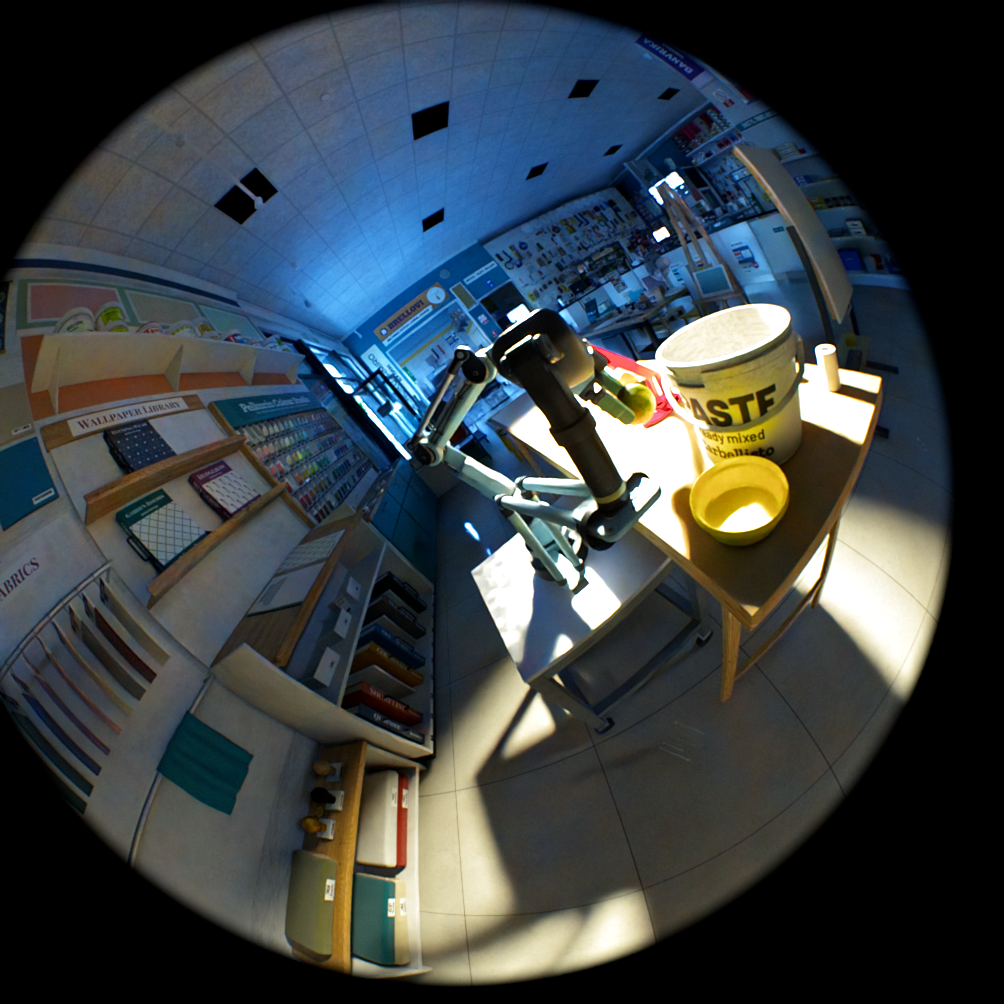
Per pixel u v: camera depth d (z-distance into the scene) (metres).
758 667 0.483
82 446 0.595
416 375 12.105
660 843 0.249
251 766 0.591
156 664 0.567
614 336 4.942
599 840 0.369
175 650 0.674
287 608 1.016
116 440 0.765
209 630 0.867
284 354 2.656
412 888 0.357
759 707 0.388
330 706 0.785
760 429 0.248
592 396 0.428
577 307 6.122
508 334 0.203
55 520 0.388
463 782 0.813
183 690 0.599
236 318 2.656
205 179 0.920
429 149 2.282
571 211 6.275
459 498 3.514
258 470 1.756
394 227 4.016
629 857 0.260
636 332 4.176
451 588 2.102
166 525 0.880
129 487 0.734
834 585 0.386
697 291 1.318
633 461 0.538
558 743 0.774
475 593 1.872
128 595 0.616
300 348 4.430
